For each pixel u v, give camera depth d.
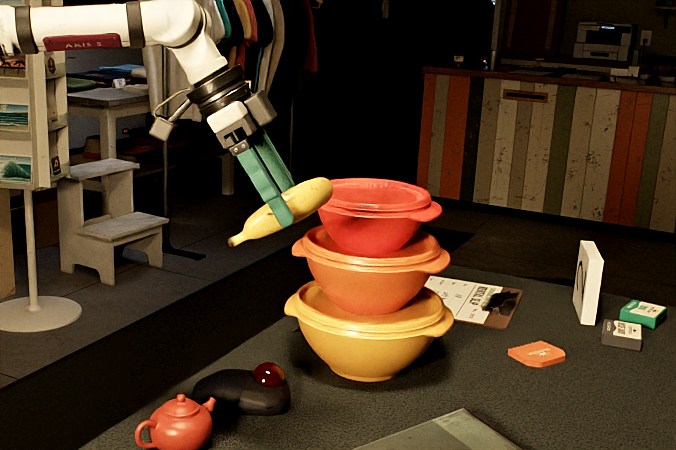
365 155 7.252
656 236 5.085
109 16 0.901
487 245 4.815
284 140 7.772
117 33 0.907
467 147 5.477
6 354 3.153
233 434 1.125
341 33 11.994
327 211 1.229
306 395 1.242
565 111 5.147
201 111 0.946
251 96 0.939
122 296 3.782
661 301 4.045
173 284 3.961
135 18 0.903
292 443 1.110
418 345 1.249
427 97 5.522
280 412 1.181
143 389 2.925
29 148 3.244
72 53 6.553
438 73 5.424
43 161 3.247
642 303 1.618
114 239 3.868
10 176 3.257
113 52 6.968
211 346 3.296
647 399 1.281
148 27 0.909
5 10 0.883
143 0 4.238
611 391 1.301
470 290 1.704
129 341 3.306
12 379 2.962
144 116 7.464
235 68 0.934
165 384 2.969
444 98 5.471
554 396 1.276
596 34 7.013
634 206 5.096
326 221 1.242
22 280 3.919
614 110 5.021
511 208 5.447
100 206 5.244
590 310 1.554
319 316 1.236
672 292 4.178
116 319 3.524
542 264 4.519
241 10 4.288
